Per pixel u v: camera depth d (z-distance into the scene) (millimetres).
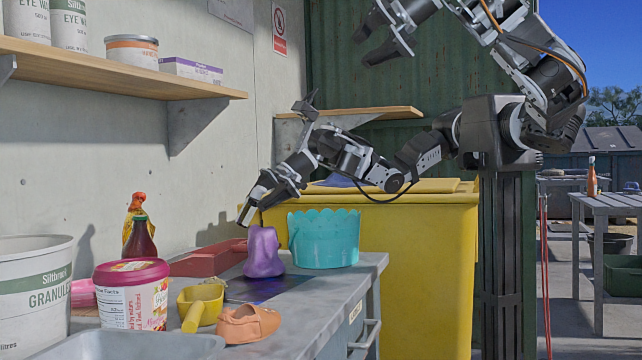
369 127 2568
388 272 1466
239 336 724
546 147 960
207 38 1678
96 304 952
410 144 1208
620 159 6839
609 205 2930
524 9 737
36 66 848
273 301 950
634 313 3306
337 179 1755
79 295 924
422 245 1427
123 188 1271
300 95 2549
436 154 1202
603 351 2722
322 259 1192
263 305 927
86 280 1033
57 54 798
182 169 1526
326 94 2668
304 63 2616
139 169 1332
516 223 1092
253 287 1052
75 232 1117
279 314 798
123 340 677
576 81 766
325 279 1101
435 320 1442
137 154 1325
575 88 769
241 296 988
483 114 1052
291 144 2198
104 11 1214
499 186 1072
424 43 2509
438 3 785
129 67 964
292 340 748
